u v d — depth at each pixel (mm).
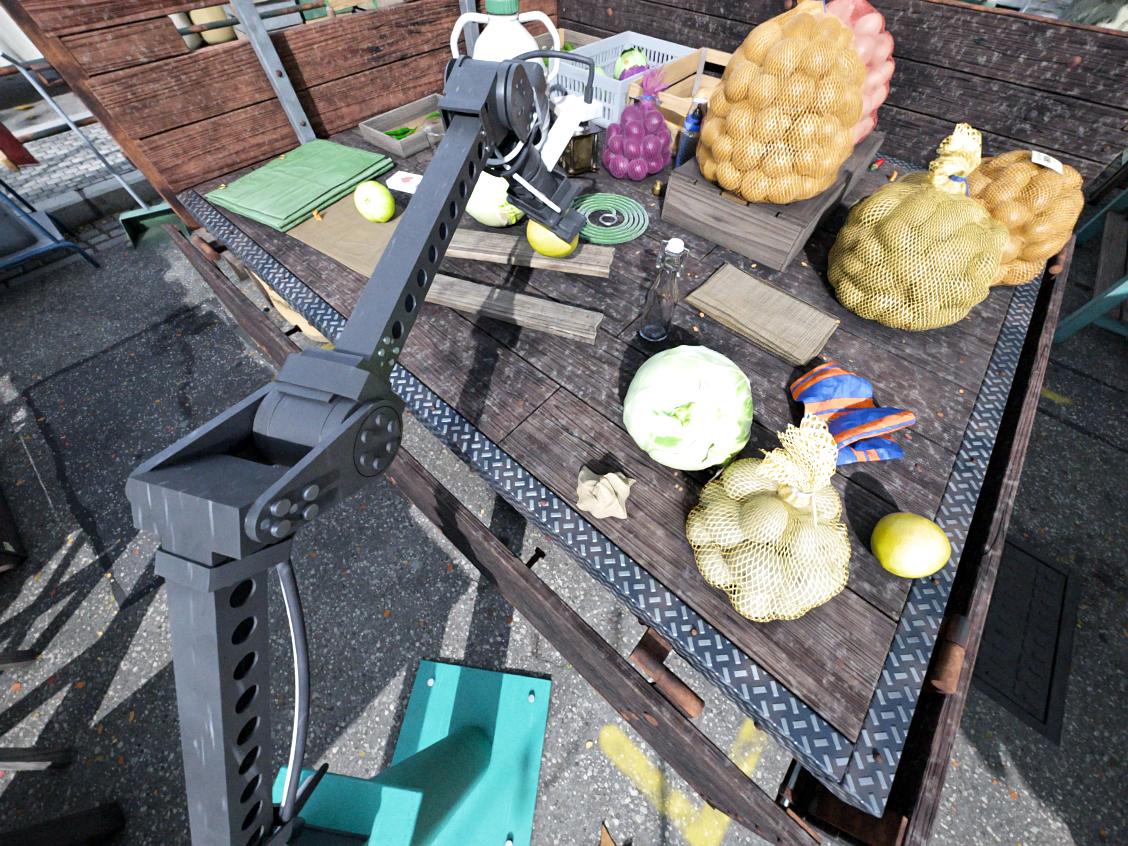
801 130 749
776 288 878
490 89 390
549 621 666
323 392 271
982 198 920
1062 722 1119
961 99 1090
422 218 347
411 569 1329
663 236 1001
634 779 1045
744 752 1078
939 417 709
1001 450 758
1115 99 932
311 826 439
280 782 462
